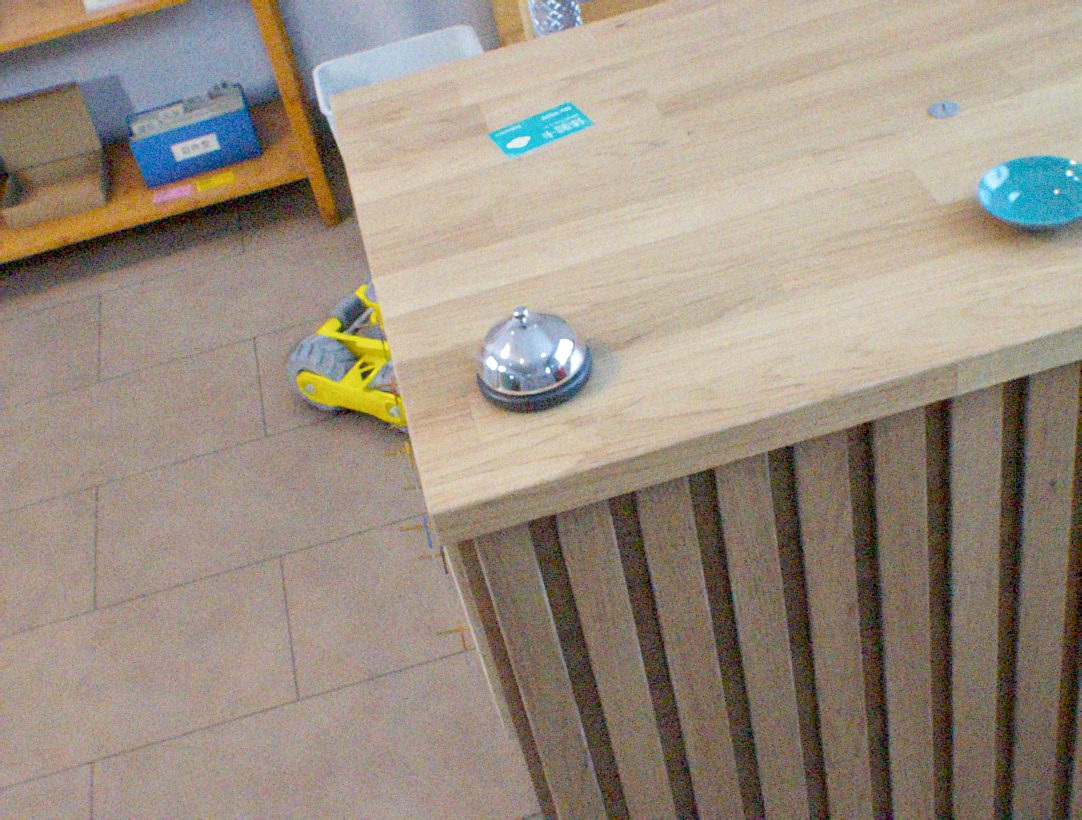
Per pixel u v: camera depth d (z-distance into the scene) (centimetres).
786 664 121.0
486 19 321.5
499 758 197.7
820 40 138.5
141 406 271.0
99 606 233.8
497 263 121.1
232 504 246.0
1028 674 128.9
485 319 115.7
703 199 122.5
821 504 110.4
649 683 121.0
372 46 319.7
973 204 115.0
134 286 301.9
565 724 119.6
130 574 238.0
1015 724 133.6
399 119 142.2
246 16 309.7
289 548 235.6
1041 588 122.1
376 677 212.2
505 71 145.4
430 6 317.0
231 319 286.6
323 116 327.2
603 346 110.4
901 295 108.4
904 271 110.4
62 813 204.4
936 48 133.5
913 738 131.1
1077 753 138.2
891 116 126.5
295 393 265.3
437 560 227.4
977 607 121.8
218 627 225.5
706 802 130.3
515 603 109.9
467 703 205.6
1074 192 112.0
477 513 101.4
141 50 309.3
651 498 106.3
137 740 211.7
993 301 106.0
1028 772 138.3
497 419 106.5
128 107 316.3
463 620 217.3
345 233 302.0
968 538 116.3
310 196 315.5
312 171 296.4
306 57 318.0
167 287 299.3
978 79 128.3
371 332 255.7
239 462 253.8
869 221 115.9
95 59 308.4
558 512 103.0
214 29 309.9
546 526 107.7
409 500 238.7
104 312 296.8
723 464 105.8
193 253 307.2
